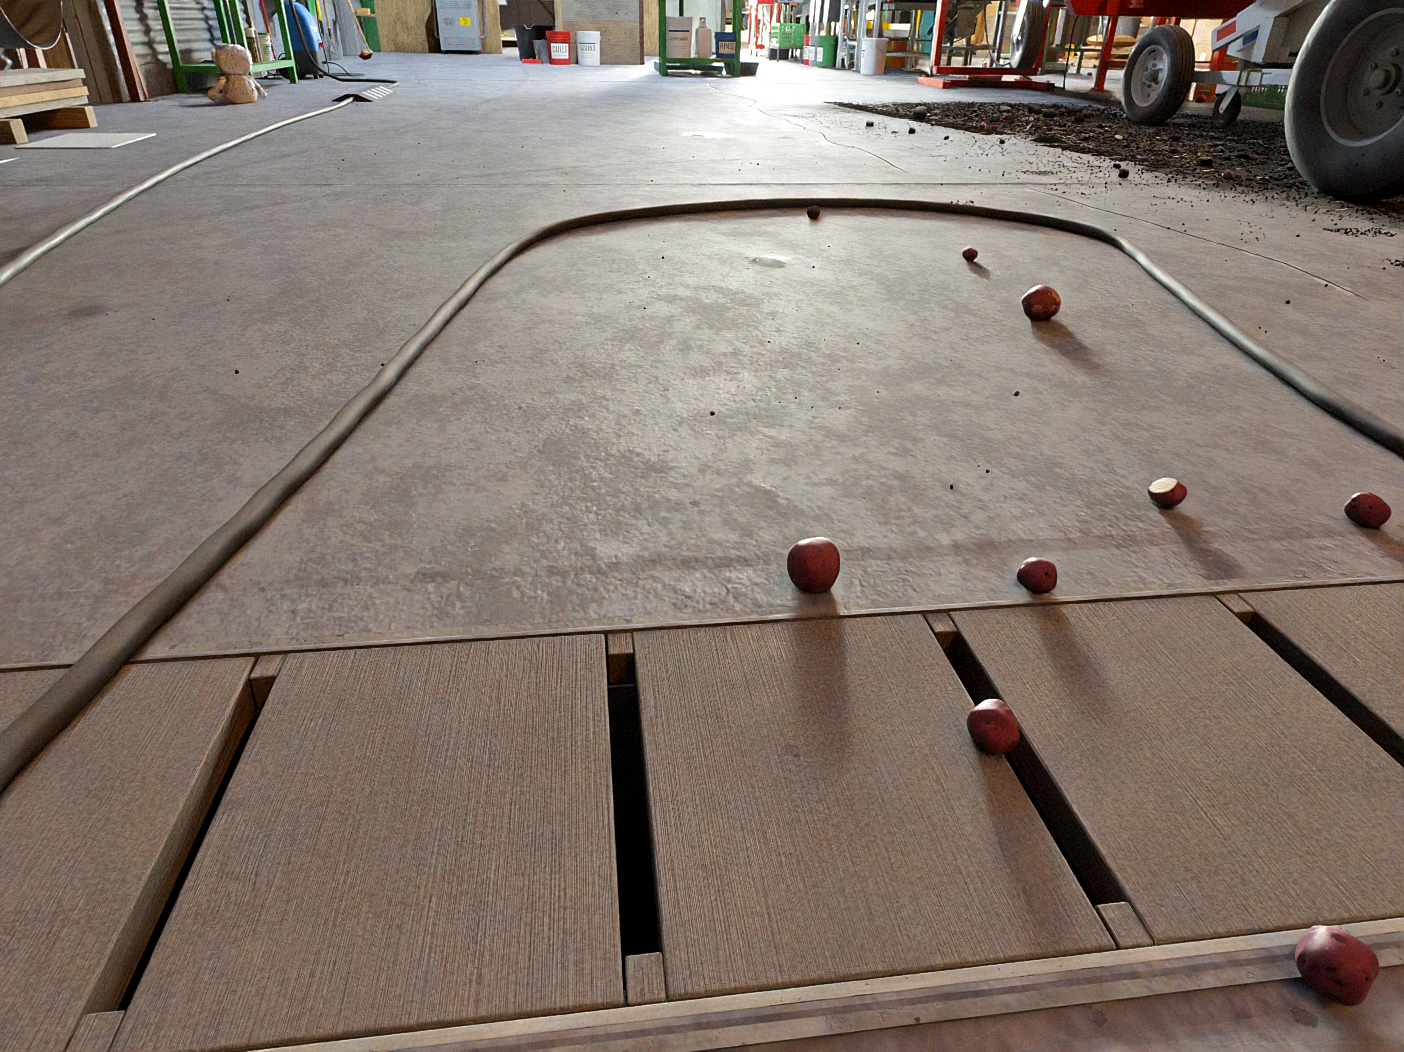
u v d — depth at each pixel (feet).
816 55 39.957
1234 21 14.333
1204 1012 1.717
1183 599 2.951
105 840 2.016
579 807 2.122
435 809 2.109
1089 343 5.372
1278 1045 1.665
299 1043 1.633
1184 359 5.136
